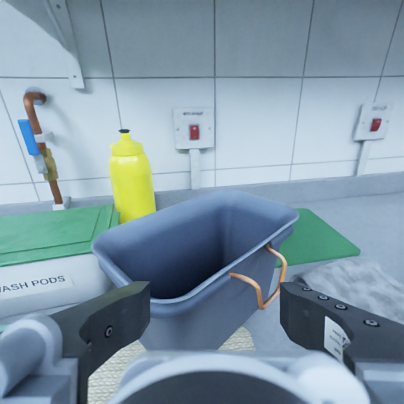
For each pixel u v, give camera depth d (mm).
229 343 279
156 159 540
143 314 133
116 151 392
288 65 509
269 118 549
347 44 514
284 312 135
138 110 491
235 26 462
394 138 635
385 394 60
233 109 526
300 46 498
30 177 506
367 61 537
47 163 445
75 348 75
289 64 509
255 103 529
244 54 485
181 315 171
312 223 526
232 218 354
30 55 423
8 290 296
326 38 501
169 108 501
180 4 432
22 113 456
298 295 122
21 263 280
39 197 526
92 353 100
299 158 607
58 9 395
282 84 523
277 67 507
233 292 242
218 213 347
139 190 417
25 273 291
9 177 498
